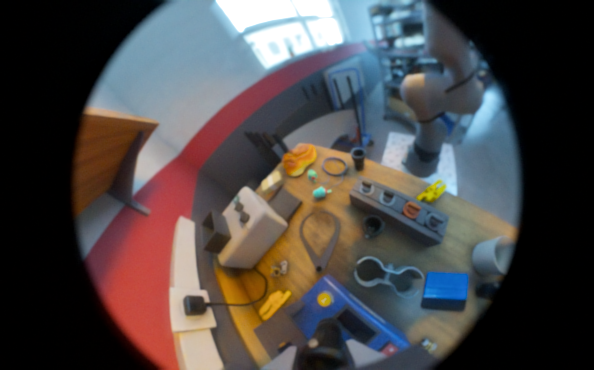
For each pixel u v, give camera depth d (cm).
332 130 86.9
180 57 39.9
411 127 123.1
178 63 41.7
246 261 28.7
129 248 10.3
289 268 27.6
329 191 34.2
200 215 46.9
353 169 34.9
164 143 60.6
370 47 102.6
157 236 19.6
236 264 26.7
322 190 32.8
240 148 111.9
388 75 253.8
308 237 30.3
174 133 65.8
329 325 7.8
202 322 10.3
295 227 33.8
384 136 140.5
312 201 35.9
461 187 58.2
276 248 32.6
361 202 24.2
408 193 22.9
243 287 29.2
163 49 27.6
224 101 82.4
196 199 54.2
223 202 84.5
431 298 9.3
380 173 29.7
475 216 10.2
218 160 101.9
